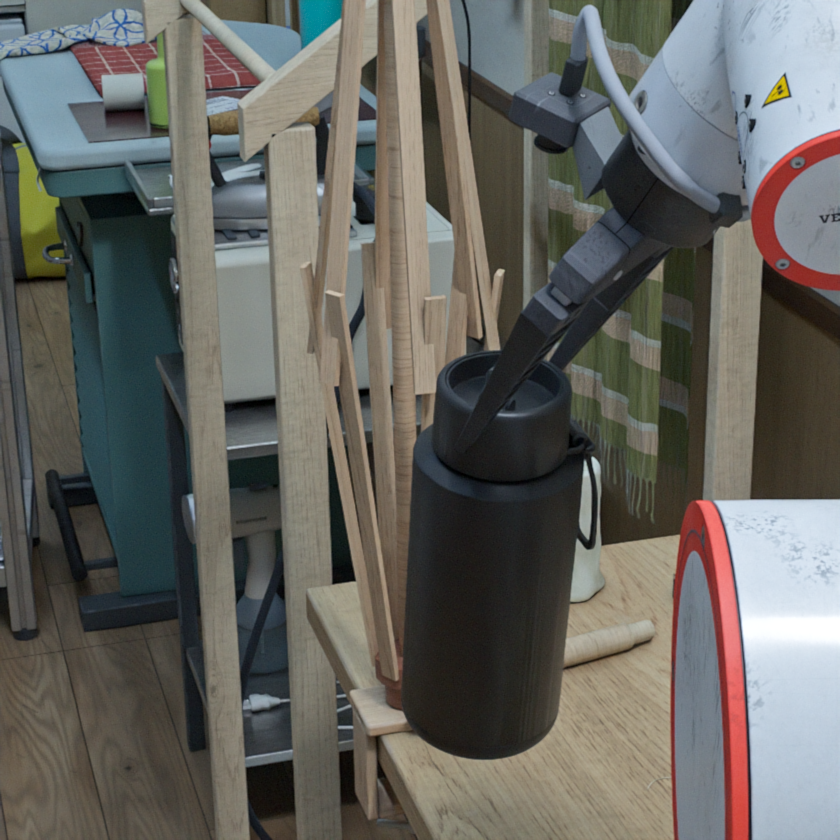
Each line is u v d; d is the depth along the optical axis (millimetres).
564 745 1377
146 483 3203
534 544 1028
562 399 1011
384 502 1400
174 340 3127
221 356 2426
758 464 2083
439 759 1363
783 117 736
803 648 375
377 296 1364
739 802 366
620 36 1889
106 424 3156
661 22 1795
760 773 367
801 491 1989
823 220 741
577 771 1346
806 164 722
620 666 1482
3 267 3343
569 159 2087
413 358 1252
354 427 1293
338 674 1518
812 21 762
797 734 368
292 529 1718
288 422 1680
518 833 1277
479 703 1078
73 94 3159
